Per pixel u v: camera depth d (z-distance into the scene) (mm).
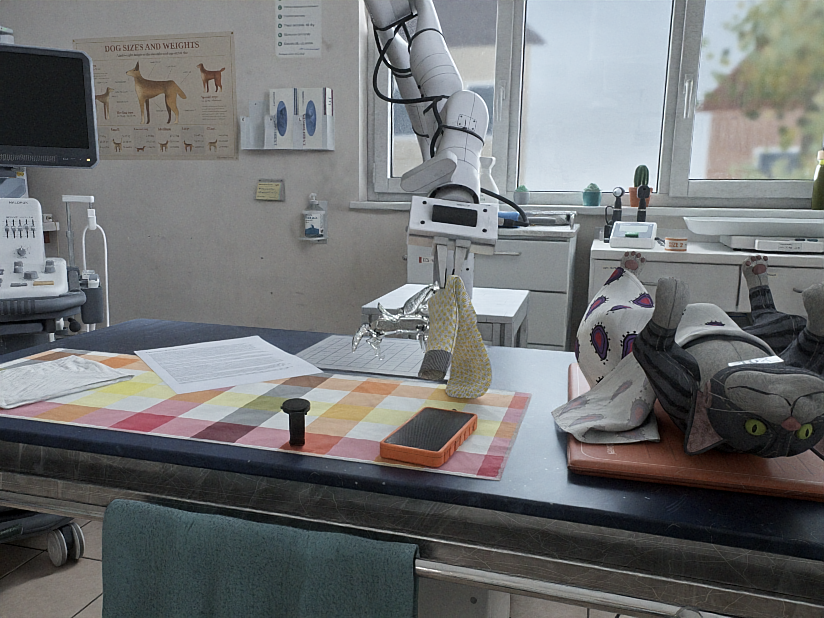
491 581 567
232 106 2869
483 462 692
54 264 1939
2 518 1776
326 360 1082
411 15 1186
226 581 629
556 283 2087
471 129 1005
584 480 656
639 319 815
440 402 883
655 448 698
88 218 2092
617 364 818
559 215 2368
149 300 3144
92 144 2164
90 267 3206
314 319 2924
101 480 748
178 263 3069
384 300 1500
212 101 2892
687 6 2404
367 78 2792
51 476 767
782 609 539
